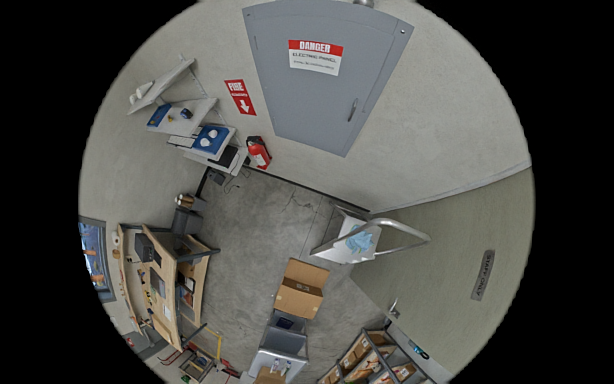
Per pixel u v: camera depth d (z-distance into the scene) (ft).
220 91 1.560
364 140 1.887
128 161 1.513
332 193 5.190
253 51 0.676
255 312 4.881
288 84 1.047
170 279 2.326
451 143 0.991
